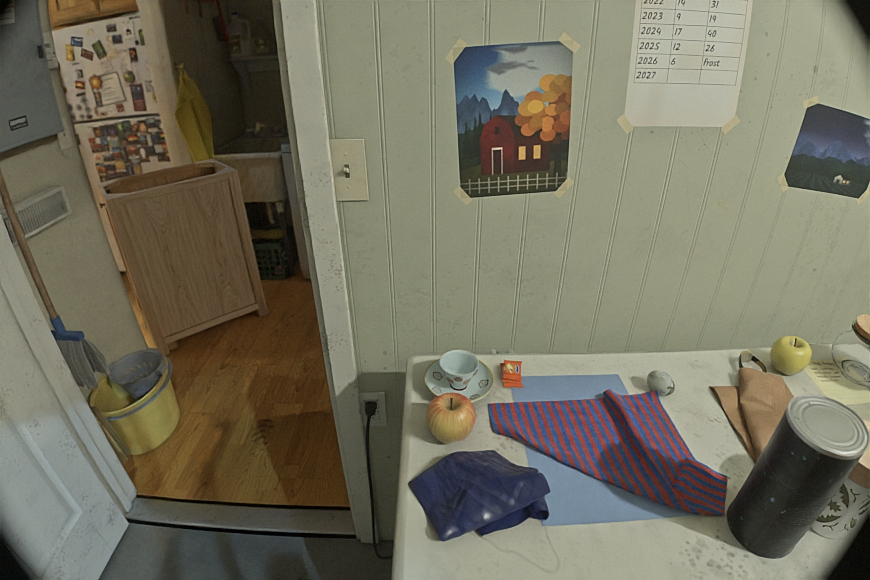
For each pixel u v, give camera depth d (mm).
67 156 1514
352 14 669
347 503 1478
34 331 1071
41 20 1296
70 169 1533
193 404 1899
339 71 711
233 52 2793
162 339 2176
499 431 683
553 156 777
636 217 832
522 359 851
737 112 732
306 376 2071
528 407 735
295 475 1579
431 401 680
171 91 2275
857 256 867
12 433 937
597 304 928
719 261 877
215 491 1507
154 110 2429
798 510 430
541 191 808
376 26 678
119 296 1837
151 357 1785
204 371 2102
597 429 686
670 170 787
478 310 936
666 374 741
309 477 1572
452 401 671
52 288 1453
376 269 889
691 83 711
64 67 2285
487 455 621
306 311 2582
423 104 736
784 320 950
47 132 1300
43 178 1400
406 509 574
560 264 882
